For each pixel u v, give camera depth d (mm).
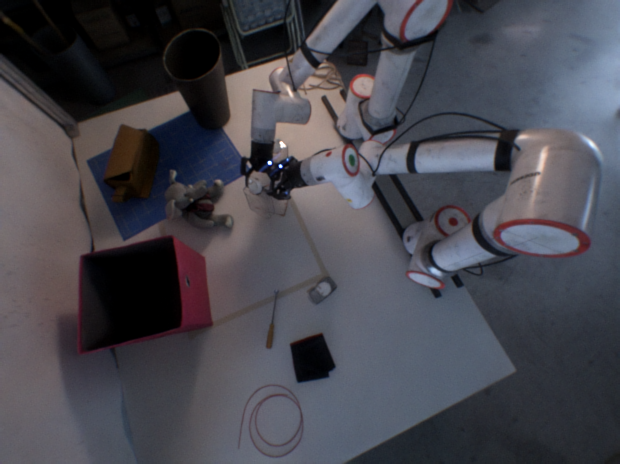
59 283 828
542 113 2362
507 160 503
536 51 2592
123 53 2413
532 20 2725
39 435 596
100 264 811
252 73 1313
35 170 915
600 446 1600
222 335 940
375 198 1105
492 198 2105
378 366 910
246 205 1094
